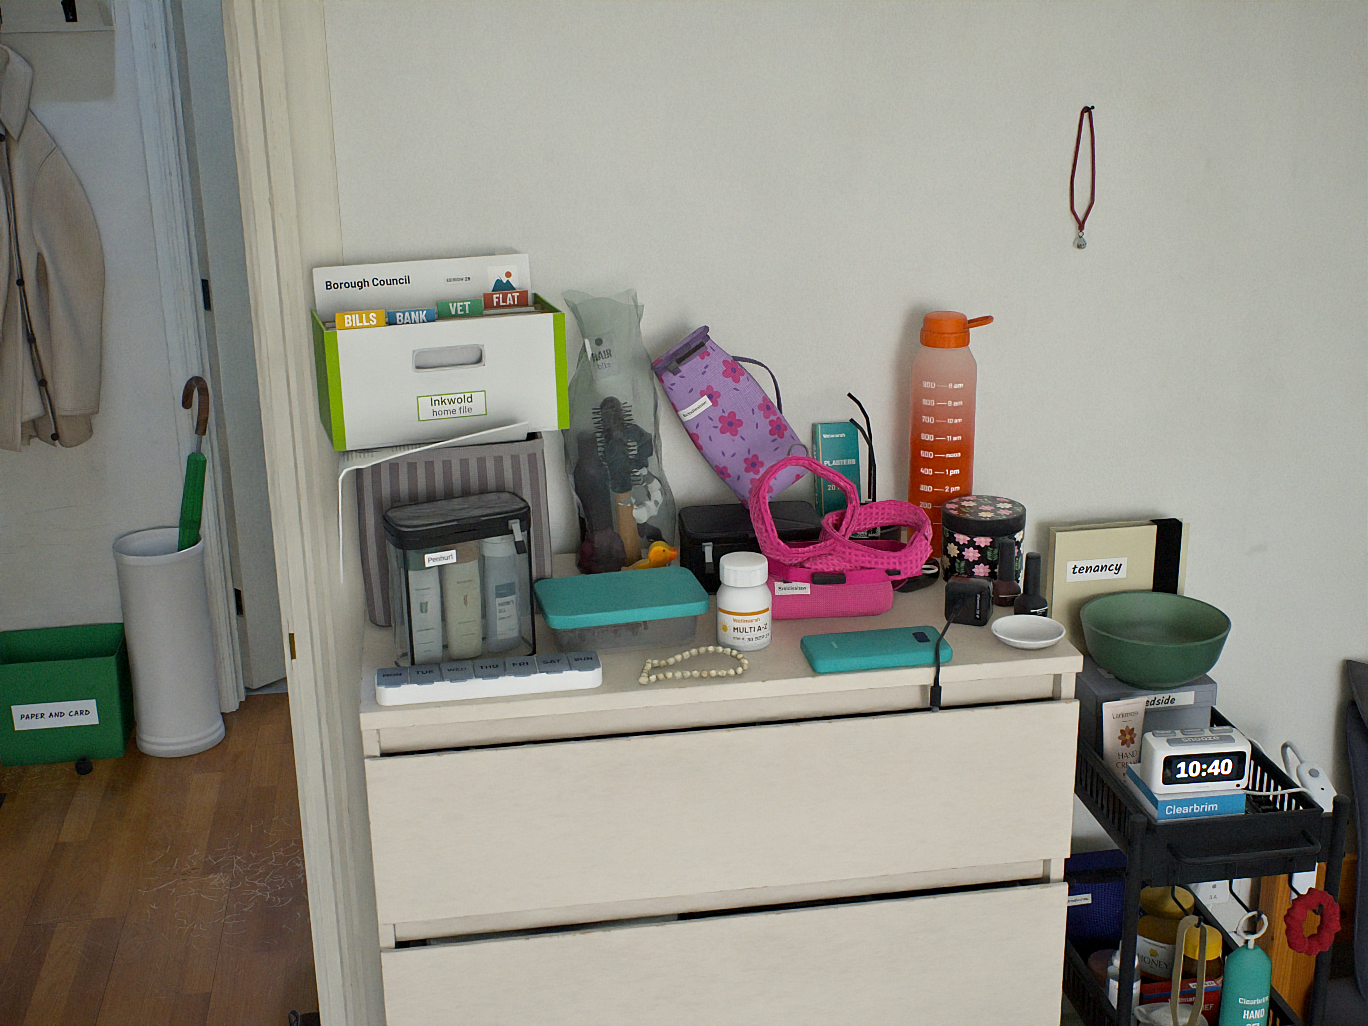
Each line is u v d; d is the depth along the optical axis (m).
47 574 4.099
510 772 1.627
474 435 1.685
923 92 1.916
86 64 3.762
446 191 1.868
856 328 1.989
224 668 4.227
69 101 3.780
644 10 1.841
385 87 1.824
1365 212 2.044
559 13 1.829
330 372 1.690
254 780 3.909
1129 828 1.770
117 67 3.774
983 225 1.975
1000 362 2.030
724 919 1.714
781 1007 1.757
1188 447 2.103
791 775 1.675
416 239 1.878
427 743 1.643
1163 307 2.041
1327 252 2.052
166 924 3.336
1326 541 2.174
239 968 3.187
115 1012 3.061
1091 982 1.967
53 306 3.763
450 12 1.811
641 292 1.936
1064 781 1.726
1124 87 1.951
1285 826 1.796
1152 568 2.055
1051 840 1.746
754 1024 1.758
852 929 1.741
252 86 1.792
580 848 1.664
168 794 3.851
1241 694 2.224
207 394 3.917
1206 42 1.949
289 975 3.163
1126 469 2.099
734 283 1.950
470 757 1.615
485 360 1.735
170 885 3.475
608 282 1.927
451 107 1.841
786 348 1.983
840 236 1.952
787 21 1.869
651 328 1.951
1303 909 1.757
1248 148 1.996
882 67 1.900
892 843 1.717
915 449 1.932
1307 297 2.066
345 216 1.859
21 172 3.678
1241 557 2.162
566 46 1.840
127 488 4.066
